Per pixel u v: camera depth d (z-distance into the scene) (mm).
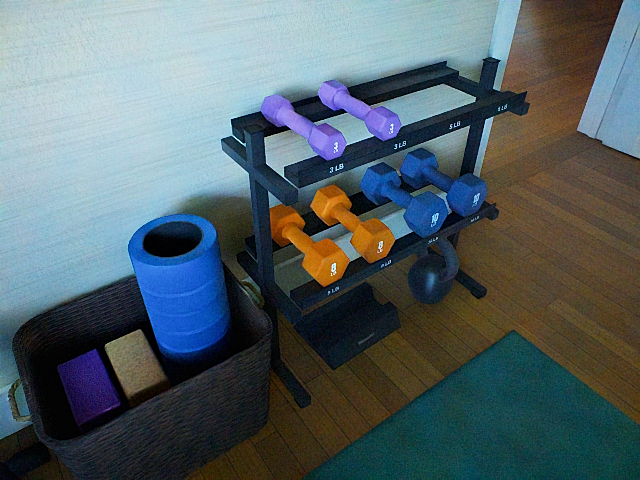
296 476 976
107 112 827
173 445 876
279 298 973
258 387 943
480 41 1298
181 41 839
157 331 900
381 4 1046
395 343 1242
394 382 1151
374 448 1019
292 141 1097
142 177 927
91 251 944
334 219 1121
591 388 1143
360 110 887
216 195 1050
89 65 774
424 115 1320
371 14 1044
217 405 890
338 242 1360
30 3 688
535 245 1556
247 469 986
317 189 1224
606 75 2008
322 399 1113
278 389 1133
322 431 1052
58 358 964
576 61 2929
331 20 994
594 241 1575
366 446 1022
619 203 1748
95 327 983
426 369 1180
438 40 1204
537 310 1336
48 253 895
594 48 3127
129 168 902
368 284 1330
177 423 847
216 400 881
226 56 901
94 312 966
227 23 870
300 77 1021
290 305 958
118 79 810
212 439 953
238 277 1220
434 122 921
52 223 870
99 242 944
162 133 905
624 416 1083
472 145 1187
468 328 1283
